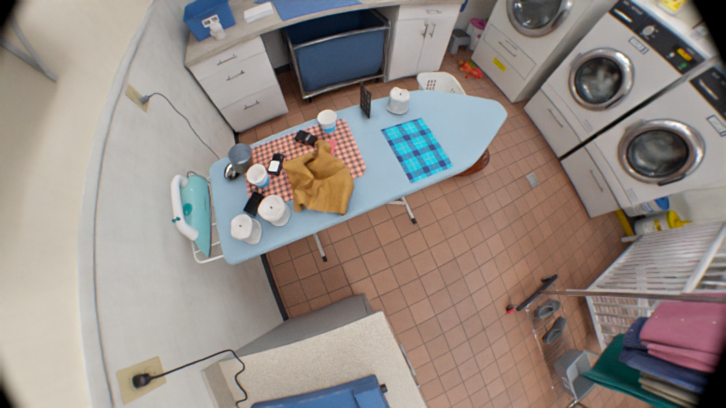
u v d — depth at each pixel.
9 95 0.169
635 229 1.380
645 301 1.004
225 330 0.661
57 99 0.255
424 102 0.748
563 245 1.441
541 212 1.538
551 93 1.457
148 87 0.603
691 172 0.652
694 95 0.542
